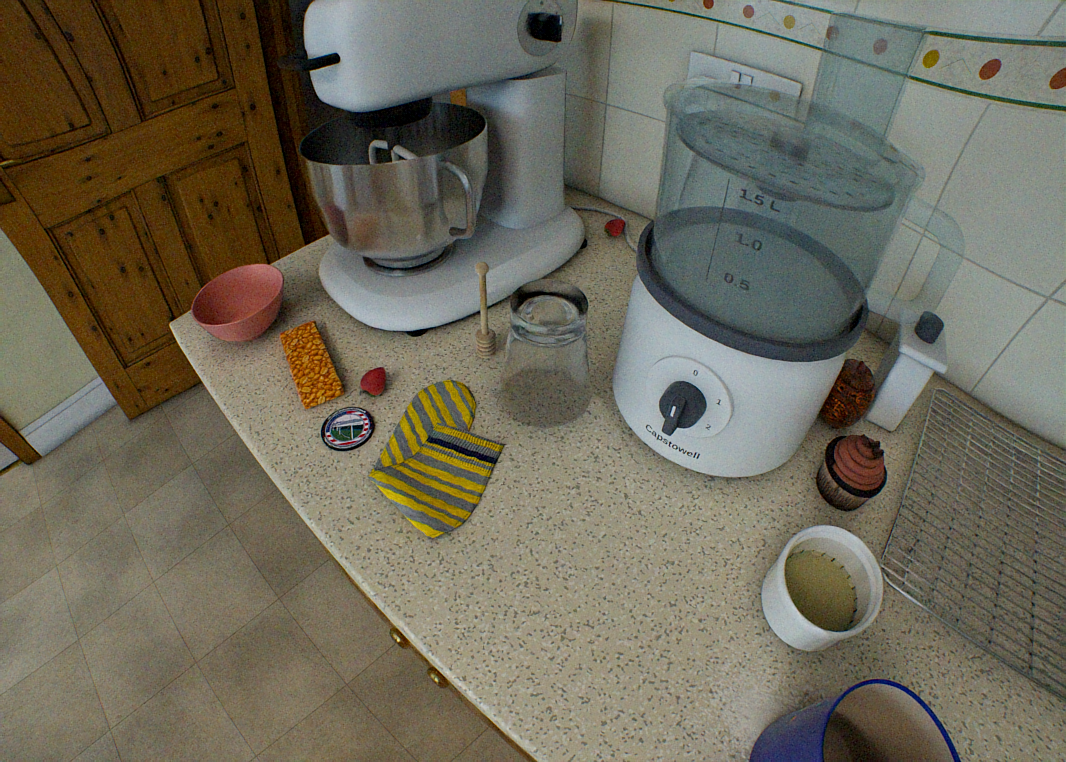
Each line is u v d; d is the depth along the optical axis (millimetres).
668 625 350
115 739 932
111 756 907
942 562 361
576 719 306
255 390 508
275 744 979
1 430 1357
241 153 1394
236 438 1607
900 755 221
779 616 325
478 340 521
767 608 341
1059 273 373
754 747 277
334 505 419
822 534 352
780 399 354
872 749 243
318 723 1028
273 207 1569
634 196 735
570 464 449
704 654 333
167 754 924
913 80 381
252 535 1369
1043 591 334
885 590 351
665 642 341
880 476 377
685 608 358
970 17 330
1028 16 310
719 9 477
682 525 406
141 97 1086
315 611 1228
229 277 573
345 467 446
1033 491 404
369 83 400
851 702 249
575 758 287
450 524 403
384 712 1061
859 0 374
